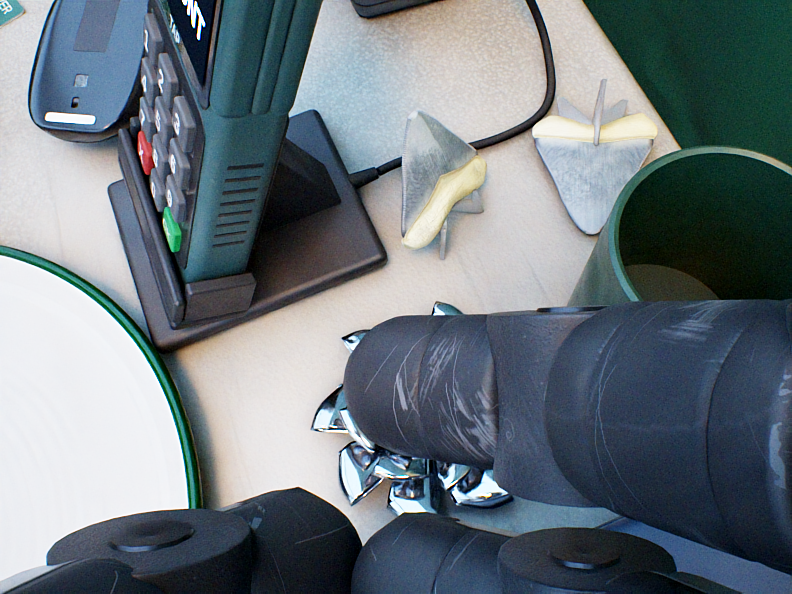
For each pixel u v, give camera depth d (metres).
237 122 0.193
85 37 0.317
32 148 0.339
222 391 0.282
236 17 0.163
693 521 0.057
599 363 0.066
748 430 0.050
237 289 0.260
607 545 0.085
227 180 0.212
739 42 0.457
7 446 0.270
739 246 0.249
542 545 0.088
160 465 0.262
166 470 0.261
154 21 0.223
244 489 0.265
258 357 0.286
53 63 0.316
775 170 0.211
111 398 0.274
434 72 0.341
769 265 0.240
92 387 0.277
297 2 0.166
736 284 0.264
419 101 0.334
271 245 0.294
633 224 0.249
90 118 0.306
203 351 0.289
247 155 0.206
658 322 0.064
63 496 0.260
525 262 0.296
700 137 0.547
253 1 0.160
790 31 0.409
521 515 0.255
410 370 0.089
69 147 0.337
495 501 0.247
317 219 0.298
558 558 0.082
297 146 0.288
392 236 0.305
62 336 0.287
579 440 0.067
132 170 0.279
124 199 0.308
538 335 0.076
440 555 0.092
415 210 0.272
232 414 0.277
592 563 0.080
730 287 0.268
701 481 0.055
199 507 0.246
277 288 0.286
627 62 0.598
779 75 0.433
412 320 0.096
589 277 0.228
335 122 0.333
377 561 0.096
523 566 0.081
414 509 0.247
